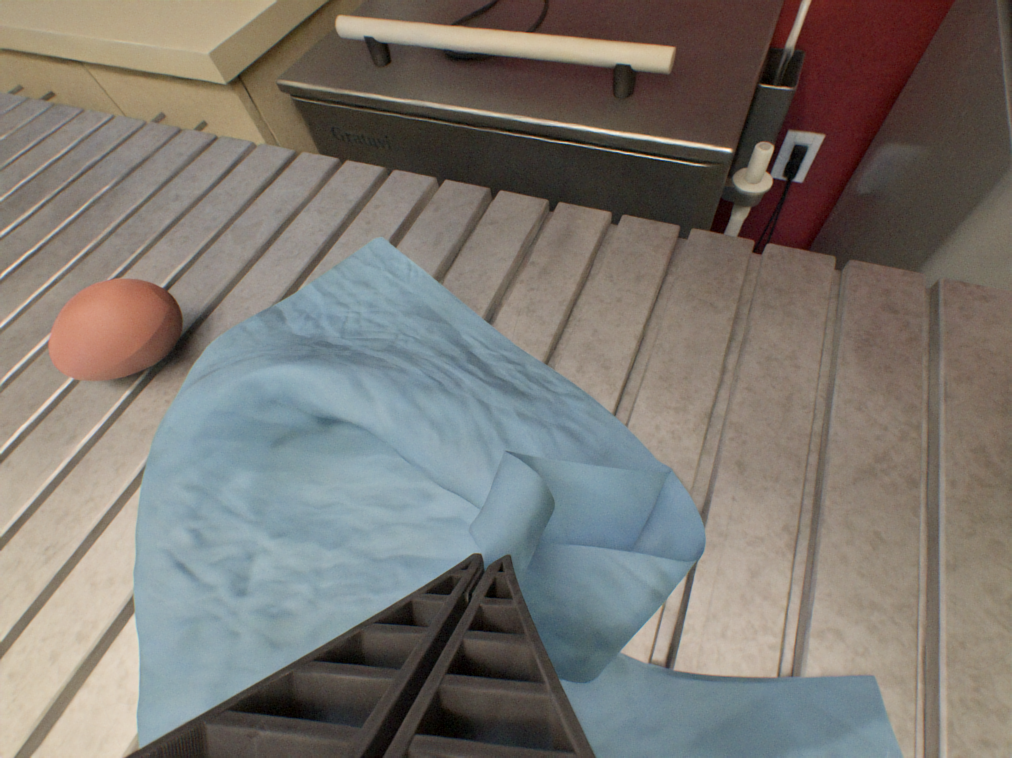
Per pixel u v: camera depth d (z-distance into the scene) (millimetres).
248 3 674
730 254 329
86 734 222
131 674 233
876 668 203
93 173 468
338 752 70
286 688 85
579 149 555
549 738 78
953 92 559
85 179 464
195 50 614
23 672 239
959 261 455
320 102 660
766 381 277
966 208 446
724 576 228
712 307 308
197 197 432
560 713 73
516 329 316
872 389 268
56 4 754
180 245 397
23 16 742
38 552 271
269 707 83
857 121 935
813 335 290
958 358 272
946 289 296
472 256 355
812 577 225
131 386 326
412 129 632
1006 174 401
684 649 214
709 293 314
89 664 243
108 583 258
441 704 81
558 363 299
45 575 264
